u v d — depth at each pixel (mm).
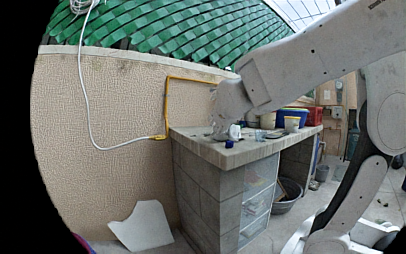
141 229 491
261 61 181
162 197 694
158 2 639
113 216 440
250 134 668
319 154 2099
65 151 305
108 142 501
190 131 664
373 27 71
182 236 657
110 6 432
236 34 1124
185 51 821
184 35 803
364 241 201
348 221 211
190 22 825
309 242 243
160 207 637
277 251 554
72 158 333
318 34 118
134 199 565
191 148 504
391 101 167
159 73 697
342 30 96
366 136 242
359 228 243
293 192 1173
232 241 455
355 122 1979
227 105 263
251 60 199
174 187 759
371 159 210
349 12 84
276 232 743
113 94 523
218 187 408
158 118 706
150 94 669
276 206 928
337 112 2420
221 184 408
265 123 855
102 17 417
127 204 527
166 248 508
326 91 2670
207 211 463
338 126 2443
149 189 642
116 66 521
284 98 179
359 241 218
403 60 136
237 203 465
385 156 190
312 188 1294
